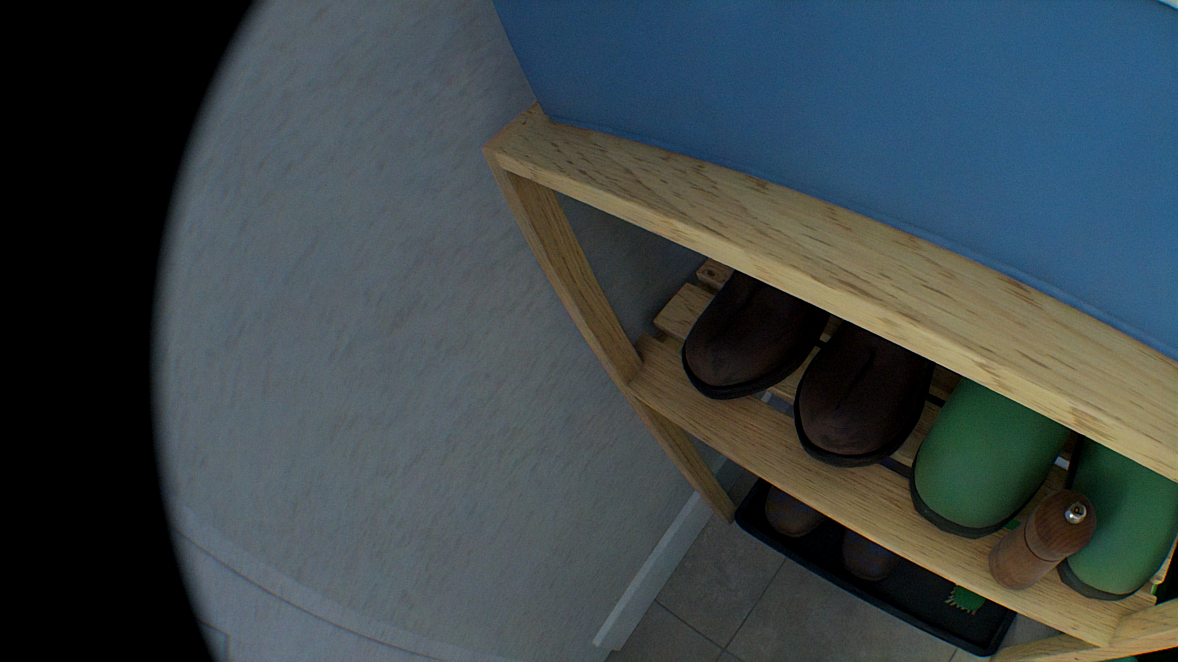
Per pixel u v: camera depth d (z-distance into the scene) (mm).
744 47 160
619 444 636
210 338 75
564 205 405
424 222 271
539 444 496
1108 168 132
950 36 122
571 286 393
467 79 244
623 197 226
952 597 871
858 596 858
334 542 232
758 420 501
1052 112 127
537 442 492
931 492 411
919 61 135
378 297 251
